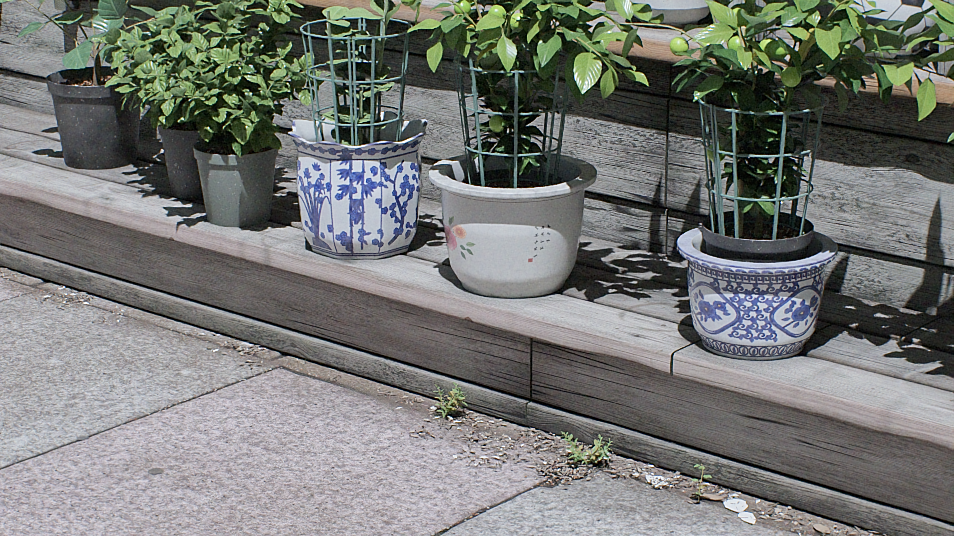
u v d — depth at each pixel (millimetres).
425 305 3290
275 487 3040
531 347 3235
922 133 3105
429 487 3039
